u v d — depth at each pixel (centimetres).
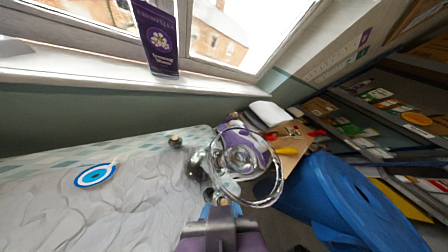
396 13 35.4
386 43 55.6
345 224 41.5
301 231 91.1
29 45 17.9
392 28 44.6
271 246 75.6
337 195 45.4
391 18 37.1
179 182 23.4
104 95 22.5
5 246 12.1
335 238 43.4
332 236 44.4
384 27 41.2
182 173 25.0
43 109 20.3
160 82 25.4
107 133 36.4
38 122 22.5
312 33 40.0
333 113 127.0
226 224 8.5
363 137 94.8
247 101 60.5
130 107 28.9
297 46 45.0
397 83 88.5
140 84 21.8
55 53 18.8
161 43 19.3
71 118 24.8
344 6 32.4
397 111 75.9
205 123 69.3
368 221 41.2
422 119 69.7
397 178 75.0
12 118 19.7
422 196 68.7
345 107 117.3
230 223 8.6
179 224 18.6
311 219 53.9
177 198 21.2
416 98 83.5
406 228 46.9
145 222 17.3
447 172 75.2
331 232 45.6
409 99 85.9
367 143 92.4
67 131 28.2
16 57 15.2
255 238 8.6
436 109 78.3
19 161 17.0
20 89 16.2
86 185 17.2
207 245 7.6
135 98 26.6
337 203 43.1
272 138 52.6
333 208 44.8
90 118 27.1
